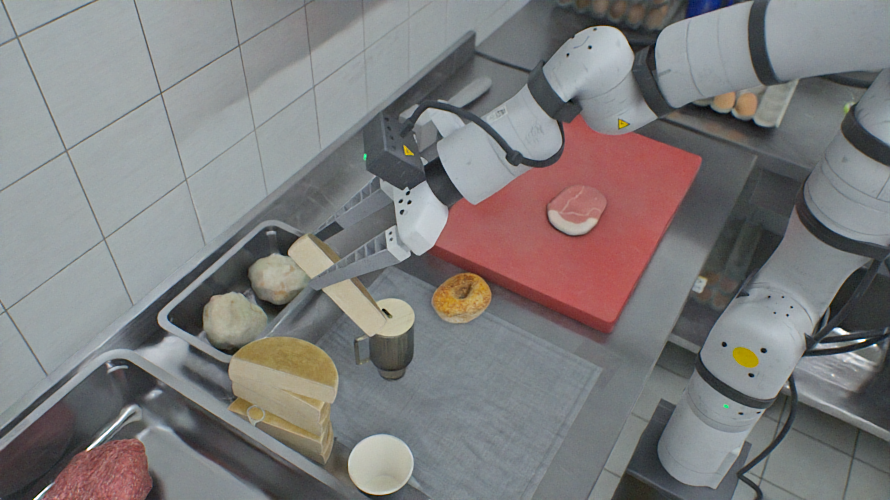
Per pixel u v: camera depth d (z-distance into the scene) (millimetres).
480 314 1160
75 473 884
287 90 1203
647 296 1205
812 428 2049
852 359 1849
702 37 593
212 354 1007
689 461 945
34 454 898
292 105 1232
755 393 806
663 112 648
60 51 816
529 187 1340
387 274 1212
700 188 1406
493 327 1144
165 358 1077
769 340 750
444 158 705
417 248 715
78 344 1025
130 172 979
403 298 1177
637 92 666
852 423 1864
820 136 1544
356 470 904
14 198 841
